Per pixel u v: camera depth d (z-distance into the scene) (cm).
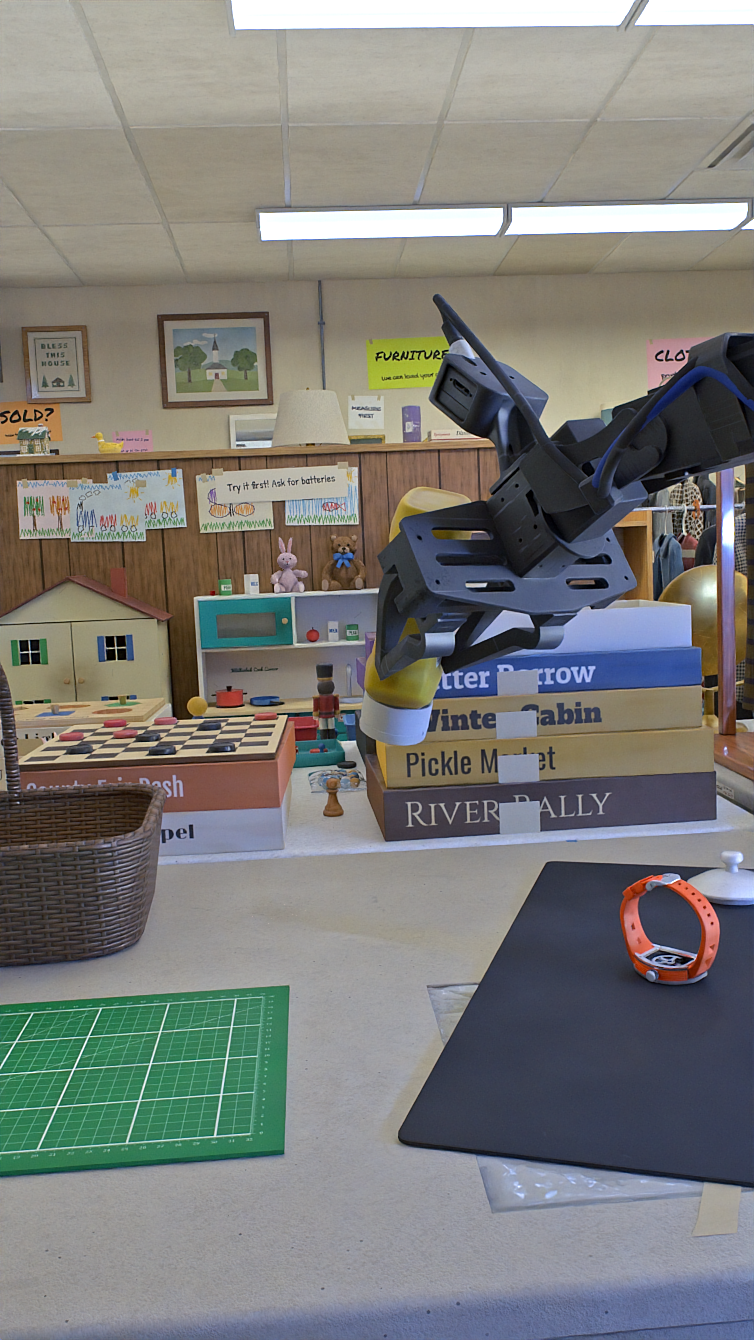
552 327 683.4
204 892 111.6
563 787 129.7
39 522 415.7
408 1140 62.0
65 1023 79.9
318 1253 52.8
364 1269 51.4
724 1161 58.6
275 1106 66.4
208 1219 55.9
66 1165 60.8
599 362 687.7
